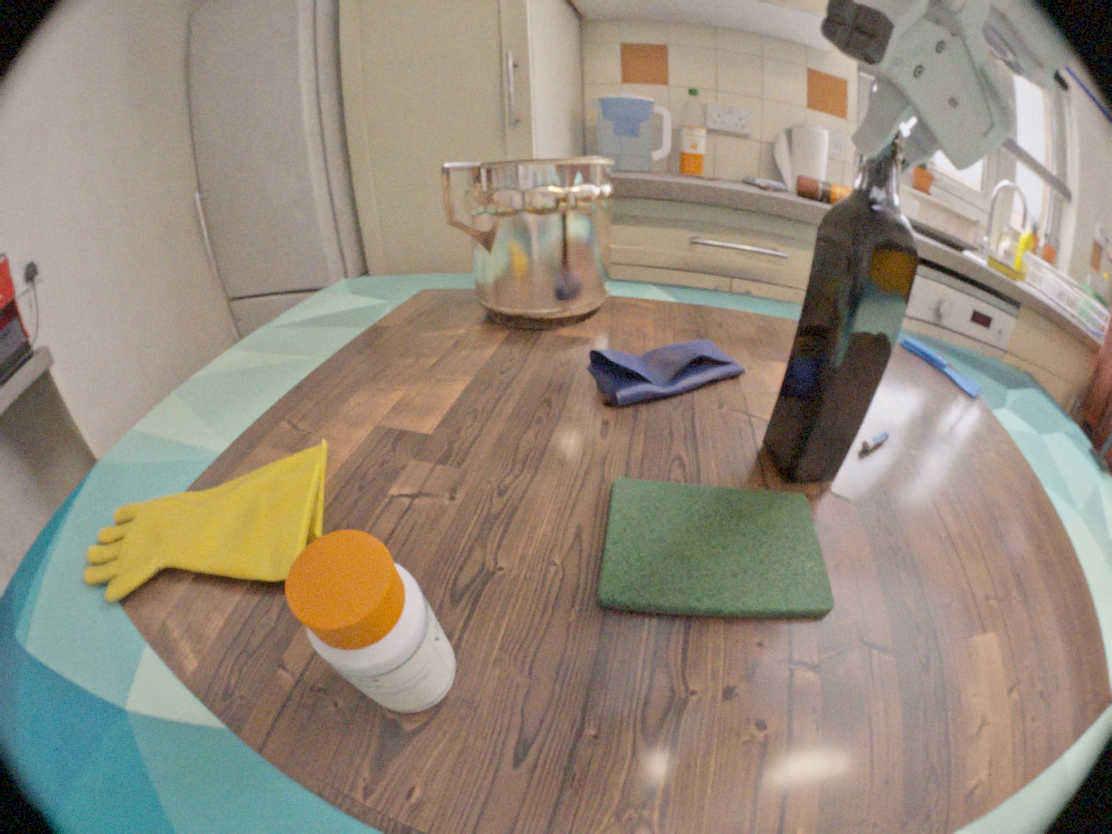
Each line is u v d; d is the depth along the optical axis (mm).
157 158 616
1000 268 475
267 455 324
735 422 341
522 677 179
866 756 109
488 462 312
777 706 149
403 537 254
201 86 573
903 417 335
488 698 169
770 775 119
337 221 870
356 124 726
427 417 363
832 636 173
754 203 599
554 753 145
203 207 870
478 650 191
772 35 675
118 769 65
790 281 690
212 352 1067
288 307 1006
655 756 140
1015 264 657
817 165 814
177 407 412
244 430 358
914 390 378
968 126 89
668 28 780
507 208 405
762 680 163
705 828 104
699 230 699
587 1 663
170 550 206
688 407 362
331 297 713
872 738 116
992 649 118
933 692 120
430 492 287
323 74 627
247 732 131
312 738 139
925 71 63
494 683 176
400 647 124
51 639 107
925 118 93
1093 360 326
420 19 544
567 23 732
